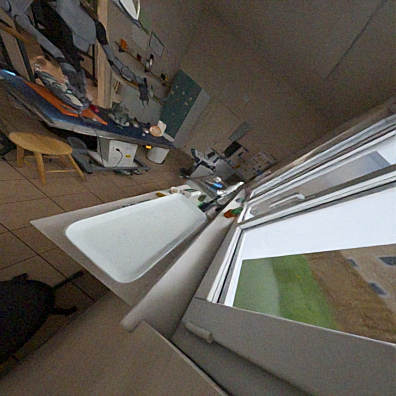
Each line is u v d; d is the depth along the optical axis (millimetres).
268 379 134
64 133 1375
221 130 3174
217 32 2228
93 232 355
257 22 1656
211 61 2473
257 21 1644
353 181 359
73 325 545
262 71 2239
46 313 392
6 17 1338
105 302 579
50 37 899
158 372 137
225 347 177
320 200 397
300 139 2506
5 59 1519
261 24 1638
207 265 448
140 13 1823
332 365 109
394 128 607
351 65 1286
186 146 3864
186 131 3378
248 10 1609
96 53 3008
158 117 3205
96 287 813
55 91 772
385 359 97
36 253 760
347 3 927
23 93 724
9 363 518
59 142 954
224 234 651
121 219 431
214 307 244
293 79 2021
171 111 2959
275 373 125
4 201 827
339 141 1049
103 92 2390
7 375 456
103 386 164
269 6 1390
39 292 406
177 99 2751
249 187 1640
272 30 1595
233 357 169
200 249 480
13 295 376
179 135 3355
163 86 2883
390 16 877
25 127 1276
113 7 1656
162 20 2008
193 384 110
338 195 368
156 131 1494
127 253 371
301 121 2360
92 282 817
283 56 1798
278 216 492
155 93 2965
